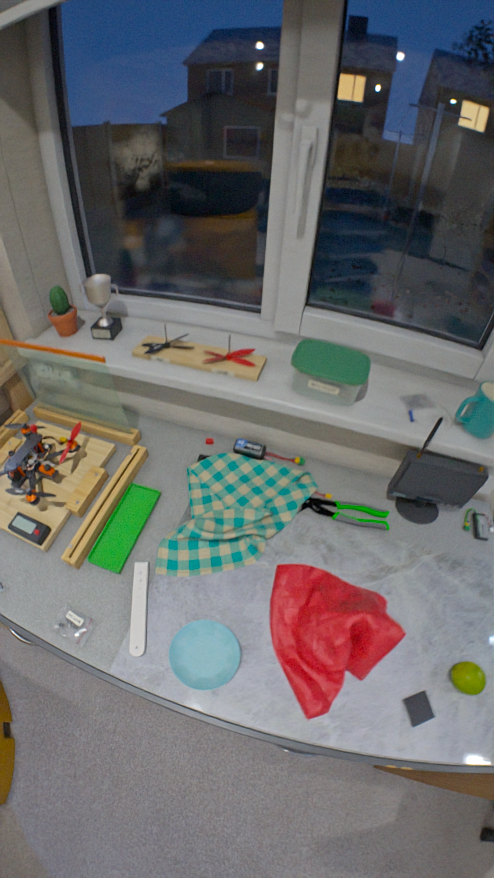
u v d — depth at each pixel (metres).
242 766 0.885
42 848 0.604
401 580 0.616
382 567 0.636
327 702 0.452
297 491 0.740
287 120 0.471
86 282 0.727
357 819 0.746
